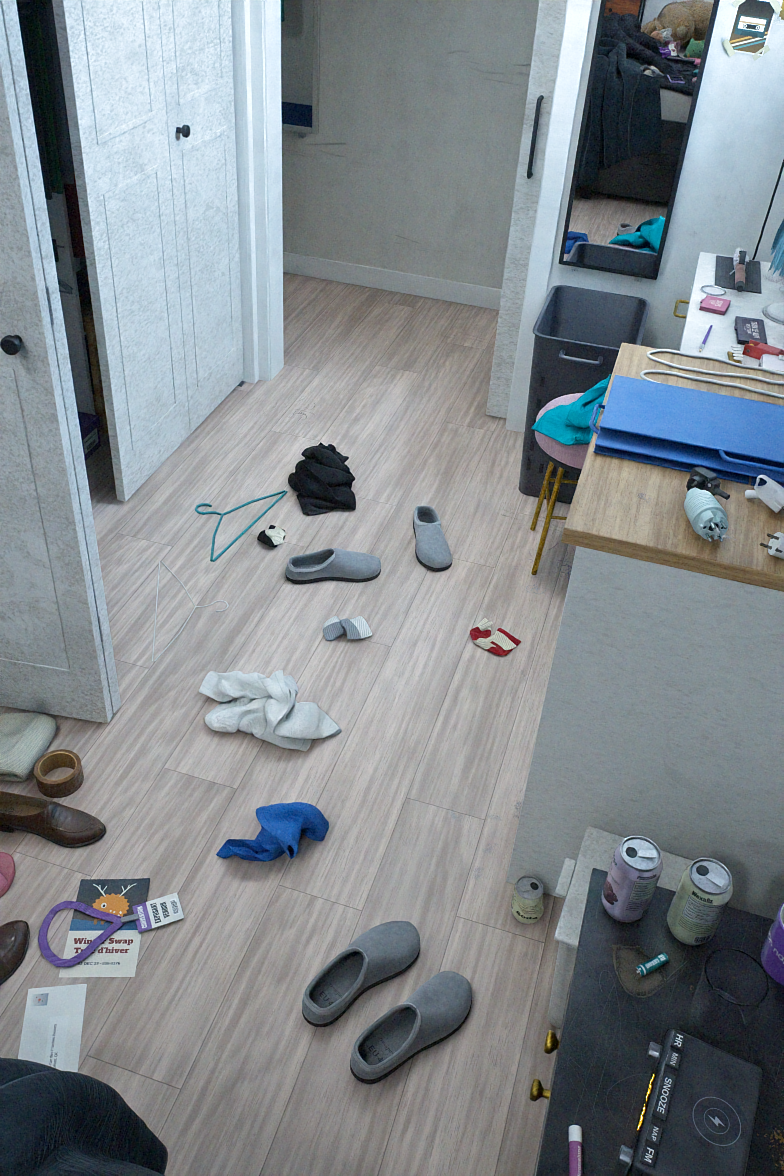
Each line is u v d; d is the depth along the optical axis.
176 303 3.130
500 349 3.514
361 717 2.471
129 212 2.748
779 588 1.516
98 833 2.135
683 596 1.579
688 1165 1.102
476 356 4.077
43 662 2.296
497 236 4.279
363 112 4.151
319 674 2.582
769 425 1.780
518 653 2.686
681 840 1.892
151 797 2.245
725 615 1.576
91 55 2.417
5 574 2.150
